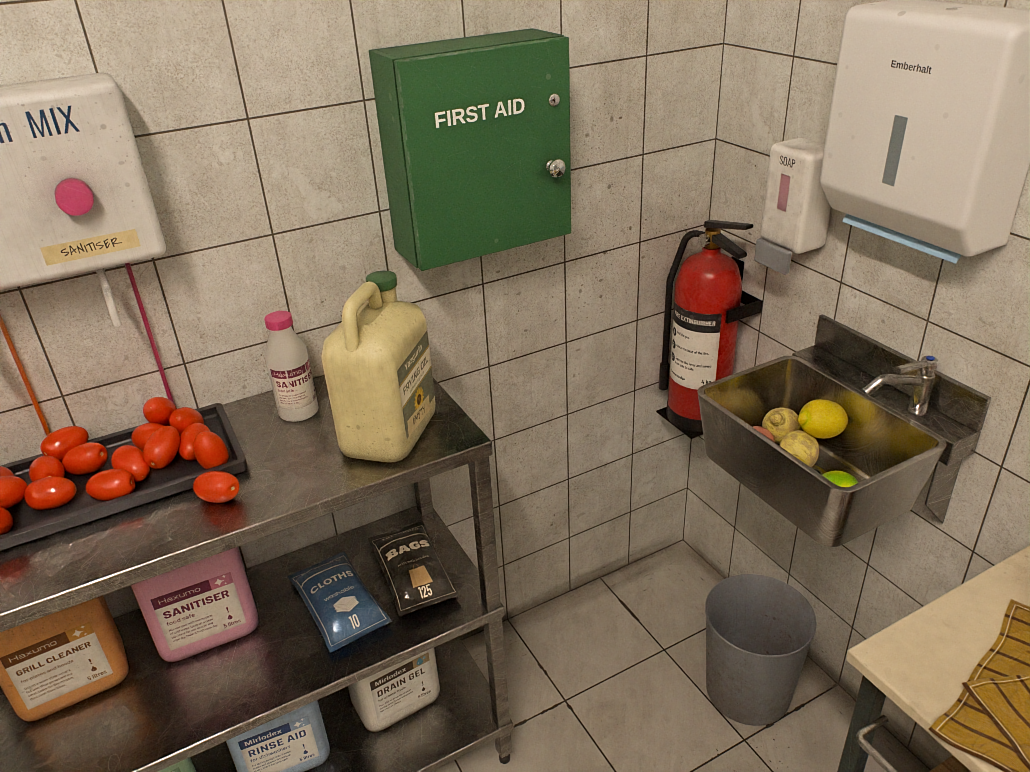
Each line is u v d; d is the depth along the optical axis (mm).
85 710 1428
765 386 1664
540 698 1989
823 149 1508
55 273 1187
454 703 1825
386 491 1317
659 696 1978
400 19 1371
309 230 1457
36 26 1137
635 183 1763
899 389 1544
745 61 1673
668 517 2357
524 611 2227
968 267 1364
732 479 2131
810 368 1635
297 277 1486
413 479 1334
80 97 1104
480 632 2172
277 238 1436
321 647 1523
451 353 1727
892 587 1731
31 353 1323
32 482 1258
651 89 1676
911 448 1460
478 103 1365
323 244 1482
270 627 1571
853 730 1230
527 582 2181
